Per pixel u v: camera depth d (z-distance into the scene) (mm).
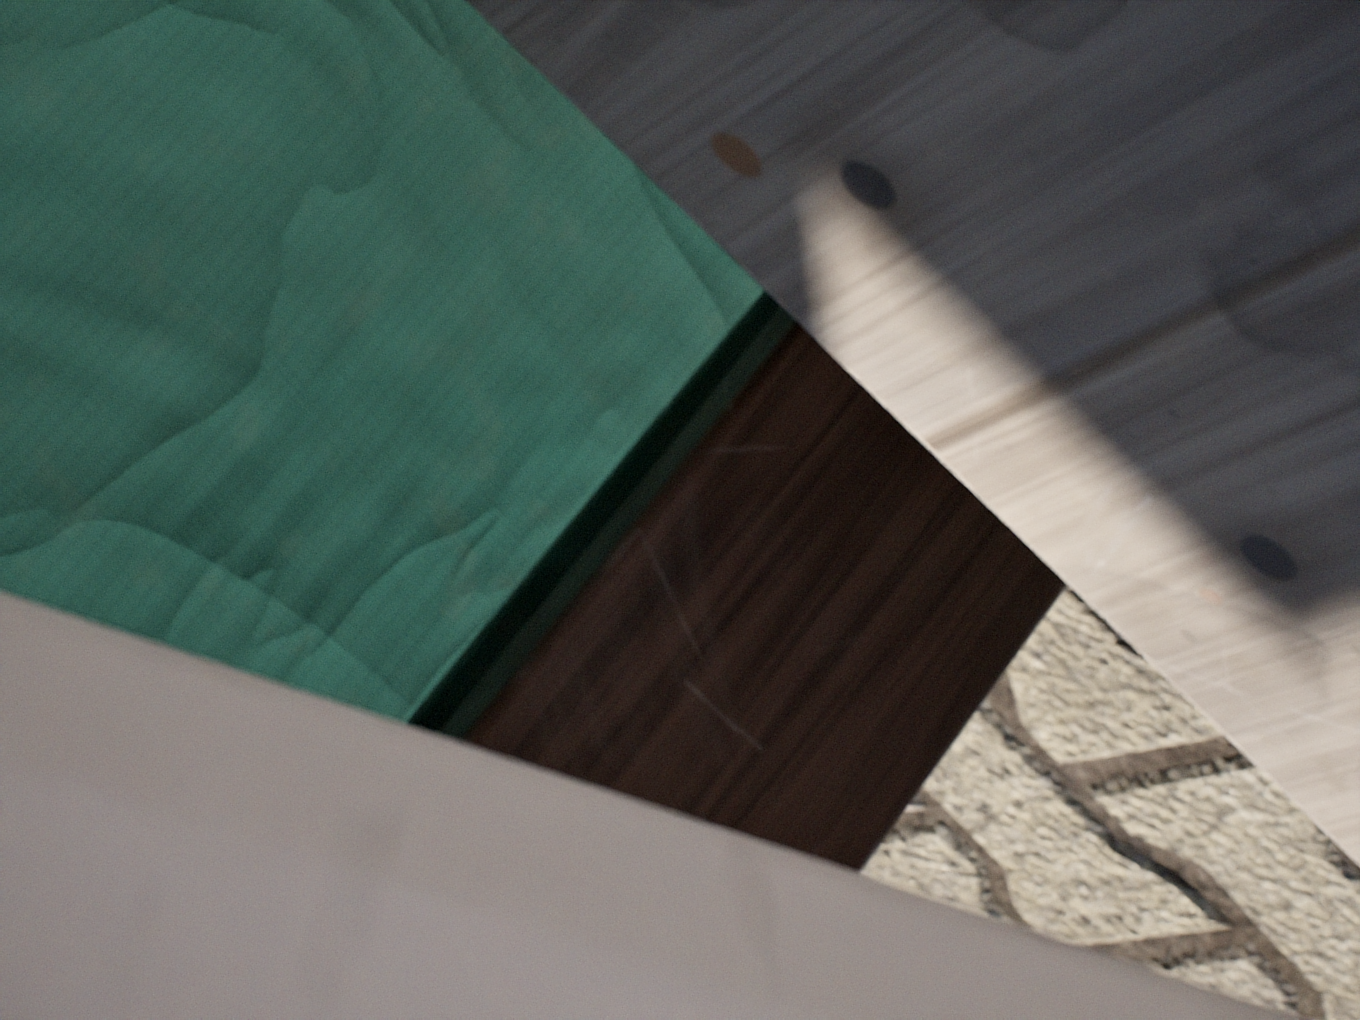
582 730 560
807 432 588
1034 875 1962
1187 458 447
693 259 770
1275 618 461
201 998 63
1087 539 473
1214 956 1917
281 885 66
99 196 704
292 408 718
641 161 468
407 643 725
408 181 742
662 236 770
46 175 701
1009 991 71
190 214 712
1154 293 427
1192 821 1828
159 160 711
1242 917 1877
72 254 700
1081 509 468
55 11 708
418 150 743
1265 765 487
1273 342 421
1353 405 421
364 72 735
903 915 72
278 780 68
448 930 66
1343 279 406
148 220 707
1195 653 477
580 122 766
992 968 72
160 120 713
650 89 456
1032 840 1935
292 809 68
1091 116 411
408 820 69
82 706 68
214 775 68
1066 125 414
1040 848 1936
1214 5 386
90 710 68
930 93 424
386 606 725
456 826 69
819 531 585
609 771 560
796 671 577
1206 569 462
